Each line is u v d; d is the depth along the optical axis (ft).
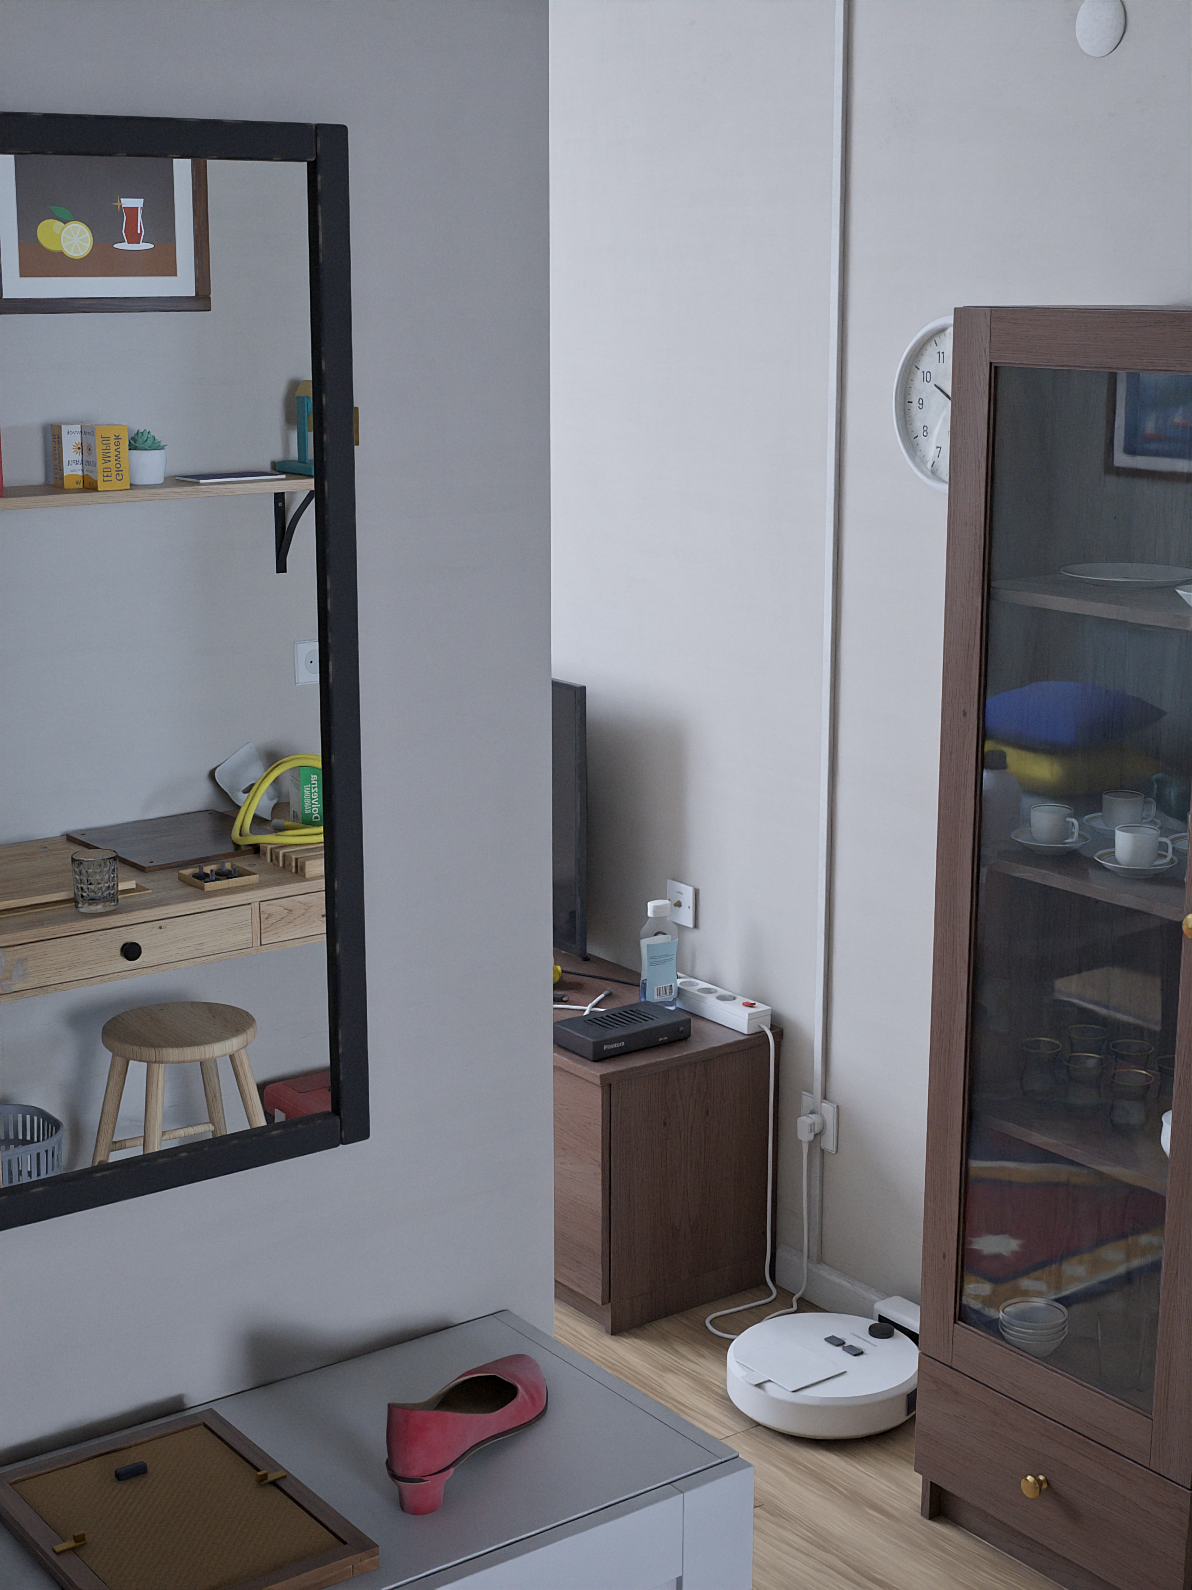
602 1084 13.002
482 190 5.954
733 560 13.599
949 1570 10.960
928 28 11.780
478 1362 6.331
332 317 5.663
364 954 6.055
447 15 5.800
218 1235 6.036
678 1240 13.612
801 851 13.450
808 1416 12.083
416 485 5.994
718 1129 13.646
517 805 6.372
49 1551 5.263
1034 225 11.388
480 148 5.928
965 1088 10.722
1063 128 11.155
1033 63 11.250
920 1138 12.945
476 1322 6.575
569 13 14.169
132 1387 5.960
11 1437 5.772
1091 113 11.003
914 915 12.748
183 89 5.413
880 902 12.958
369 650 5.998
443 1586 5.252
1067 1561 10.768
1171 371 9.216
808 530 13.034
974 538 10.198
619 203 14.020
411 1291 6.450
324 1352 6.307
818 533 12.970
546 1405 6.047
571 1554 5.472
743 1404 12.339
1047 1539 10.646
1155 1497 10.063
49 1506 5.471
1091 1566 10.436
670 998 14.050
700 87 13.274
